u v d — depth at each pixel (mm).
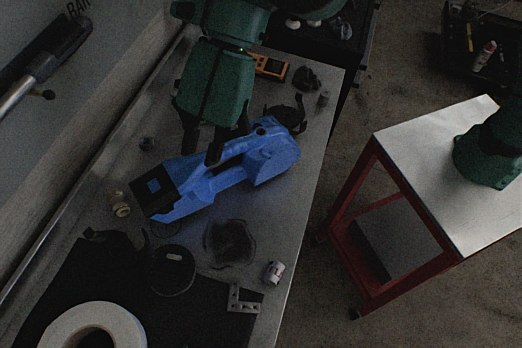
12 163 494
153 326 621
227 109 495
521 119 758
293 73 998
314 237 1676
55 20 493
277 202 779
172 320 630
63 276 647
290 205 779
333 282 1573
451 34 2271
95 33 584
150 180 641
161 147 821
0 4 406
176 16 486
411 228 1393
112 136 751
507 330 1542
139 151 809
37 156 537
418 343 1474
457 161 939
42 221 647
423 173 919
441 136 995
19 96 432
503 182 924
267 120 757
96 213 721
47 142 550
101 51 614
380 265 1320
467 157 911
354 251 1425
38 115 515
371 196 1829
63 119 570
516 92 754
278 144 724
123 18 647
